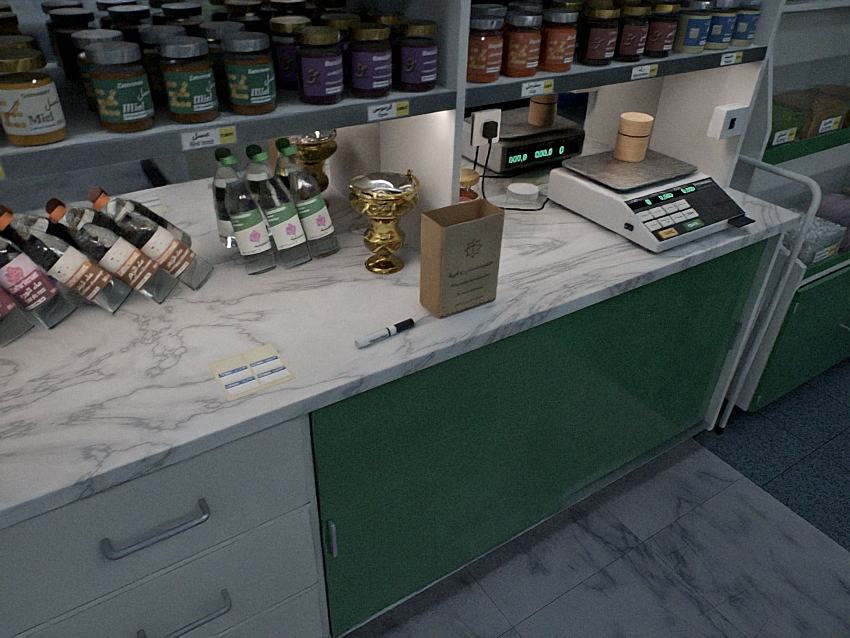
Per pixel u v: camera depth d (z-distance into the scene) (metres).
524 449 1.576
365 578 1.462
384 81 1.132
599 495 2.056
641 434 1.957
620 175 1.624
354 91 1.142
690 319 1.775
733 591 1.780
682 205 1.577
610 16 1.352
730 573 1.828
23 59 0.836
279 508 1.183
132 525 1.014
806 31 2.220
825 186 2.346
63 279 1.175
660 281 1.592
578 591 1.769
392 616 1.694
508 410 1.455
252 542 1.187
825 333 2.285
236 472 1.082
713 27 1.575
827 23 2.267
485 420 1.424
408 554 1.513
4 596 0.947
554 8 1.342
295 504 1.202
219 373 1.100
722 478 2.130
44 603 0.993
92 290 1.192
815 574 1.832
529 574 1.809
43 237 1.151
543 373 1.461
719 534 1.940
